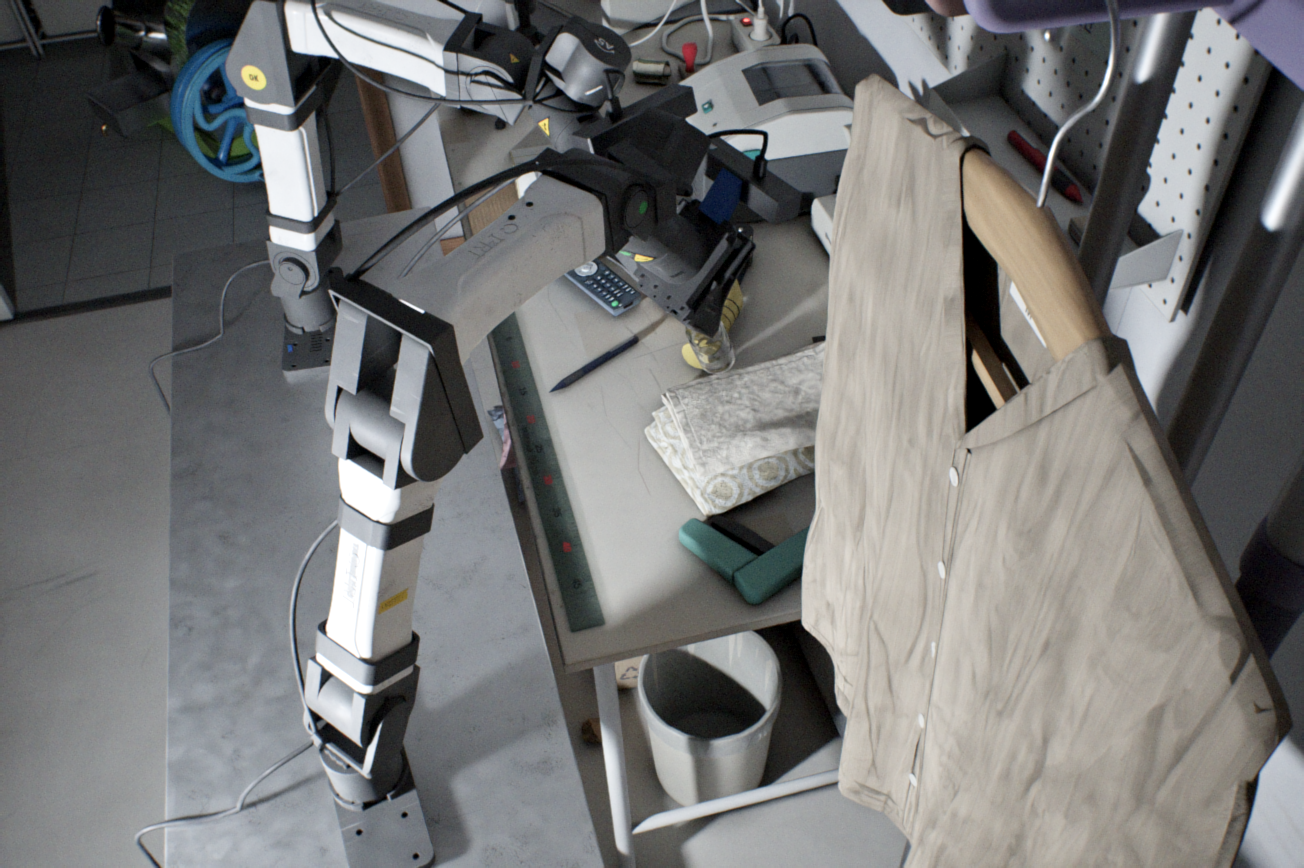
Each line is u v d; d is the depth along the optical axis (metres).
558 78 1.104
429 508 0.884
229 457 1.321
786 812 1.789
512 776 1.031
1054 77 1.162
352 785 0.977
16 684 2.008
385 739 0.945
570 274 1.521
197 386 1.407
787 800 1.803
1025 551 0.544
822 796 1.805
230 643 1.143
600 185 0.896
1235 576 1.069
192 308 1.513
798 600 1.172
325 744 0.969
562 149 1.140
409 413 0.798
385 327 0.822
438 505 1.258
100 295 2.763
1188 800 0.438
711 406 1.304
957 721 0.715
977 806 0.676
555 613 1.172
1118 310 1.169
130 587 2.146
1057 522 0.507
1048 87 1.177
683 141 0.980
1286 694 1.031
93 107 3.115
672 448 1.293
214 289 1.539
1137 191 0.563
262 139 1.256
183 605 1.177
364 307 0.794
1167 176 1.017
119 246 2.899
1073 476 0.486
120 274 2.818
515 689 1.093
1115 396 0.448
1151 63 0.514
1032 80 1.204
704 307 1.078
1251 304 0.472
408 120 2.522
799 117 1.512
